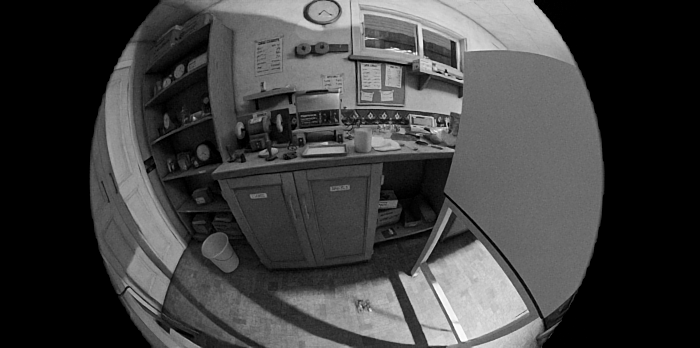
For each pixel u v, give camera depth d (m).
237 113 0.954
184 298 0.539
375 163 0.685
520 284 0.193
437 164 1.231
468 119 0.431
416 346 0.498
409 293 0.851
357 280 0.985
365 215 0.840
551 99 0.097
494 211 0.358
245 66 0.796
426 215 1.248
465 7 0.528
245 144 0.877
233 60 0.743
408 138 0.884
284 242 0.853
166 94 0.530
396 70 0.985
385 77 1.008
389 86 1.047
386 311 0.757
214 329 0.451
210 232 1.165
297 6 0.628
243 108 0.949
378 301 0.829
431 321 0.629
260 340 0.515
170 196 0.830
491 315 0.477
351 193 0.754
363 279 0.990
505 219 0.310
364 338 0.603
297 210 0.739
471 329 0.463
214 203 1.044
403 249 1.201
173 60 0.452
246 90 0.890
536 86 0.132
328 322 0.706
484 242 0.402
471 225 0.477
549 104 0.110
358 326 0.680
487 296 0.630
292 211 0.691
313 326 0.674
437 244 1.196
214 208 0.987
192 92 0.735
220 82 0.672
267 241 0.832
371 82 1.016
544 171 0.170
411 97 1.117
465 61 0.350
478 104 0.368
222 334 0.447
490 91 0.302
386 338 0.588
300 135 0.792
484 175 0.400
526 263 0.194
